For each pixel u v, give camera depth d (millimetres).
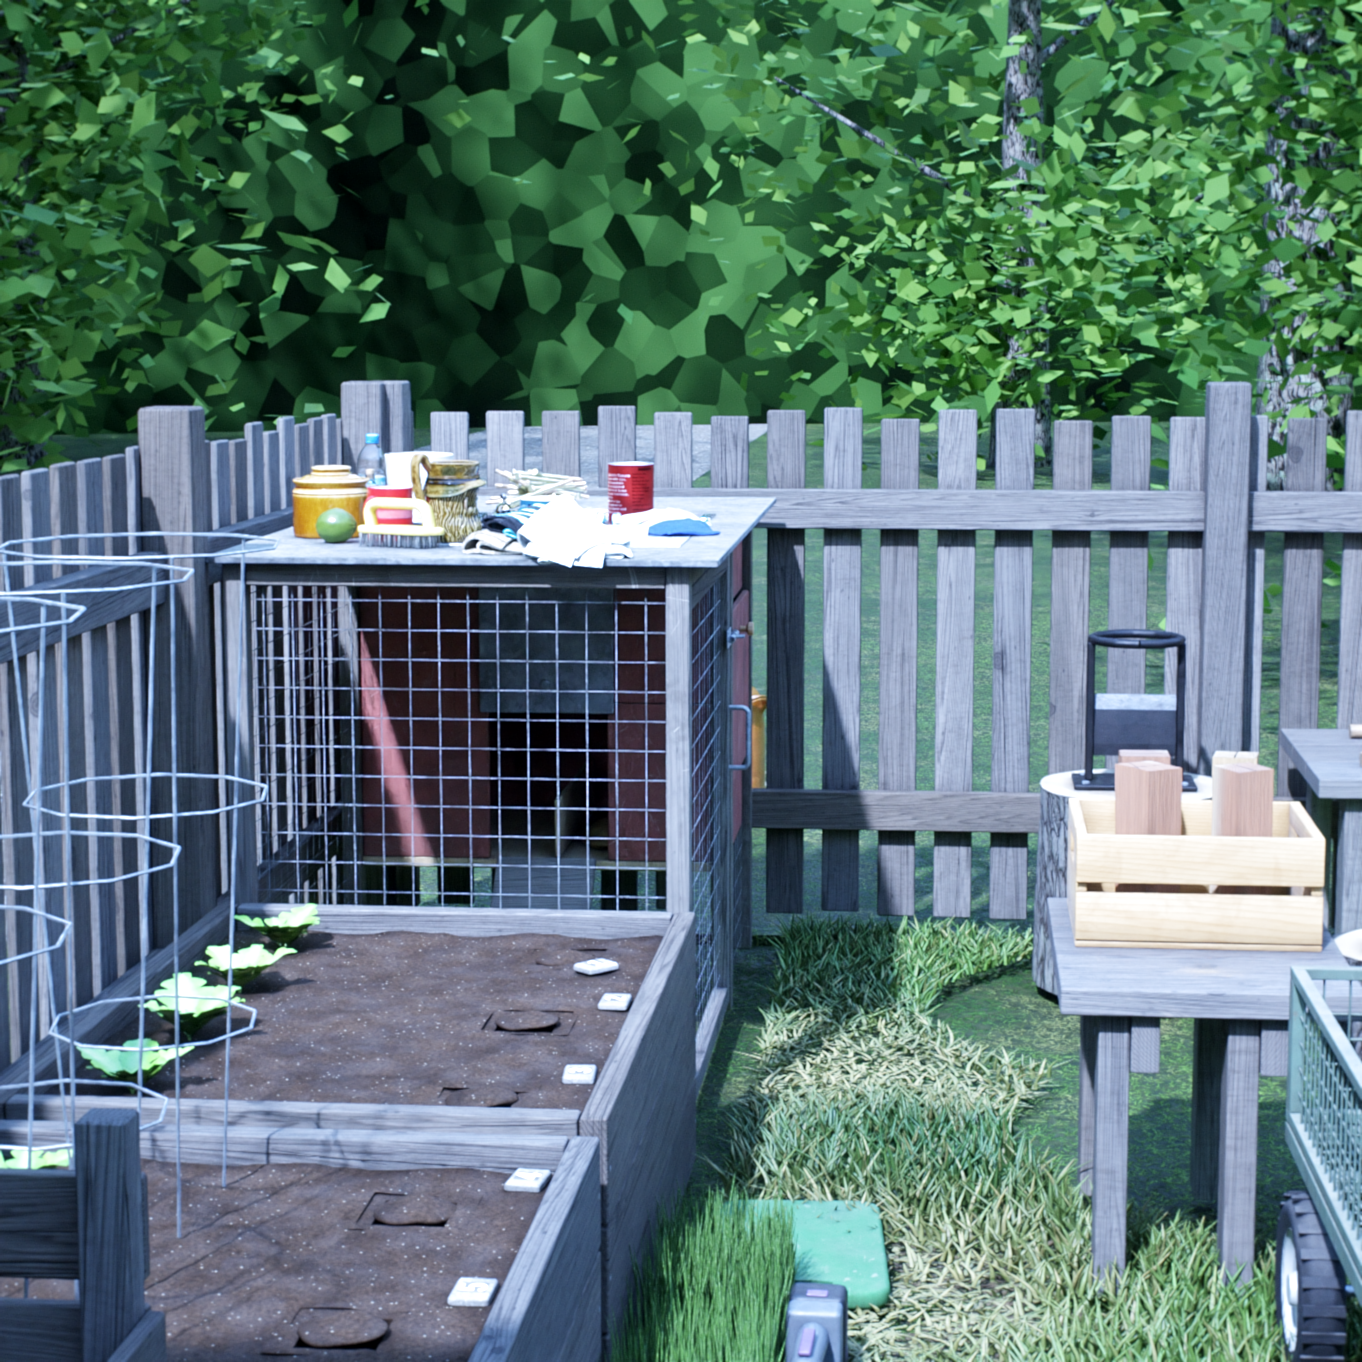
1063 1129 4739
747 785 5886
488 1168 3216
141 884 4501
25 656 3895
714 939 5231
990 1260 4002
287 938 4301
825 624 5971
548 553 4425
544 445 5978
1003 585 5921
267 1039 3793
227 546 4828
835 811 5987
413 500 4627
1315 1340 3419
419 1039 3791
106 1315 2041
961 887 6022
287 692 5462
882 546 5935
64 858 4115
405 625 5395
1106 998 3760
